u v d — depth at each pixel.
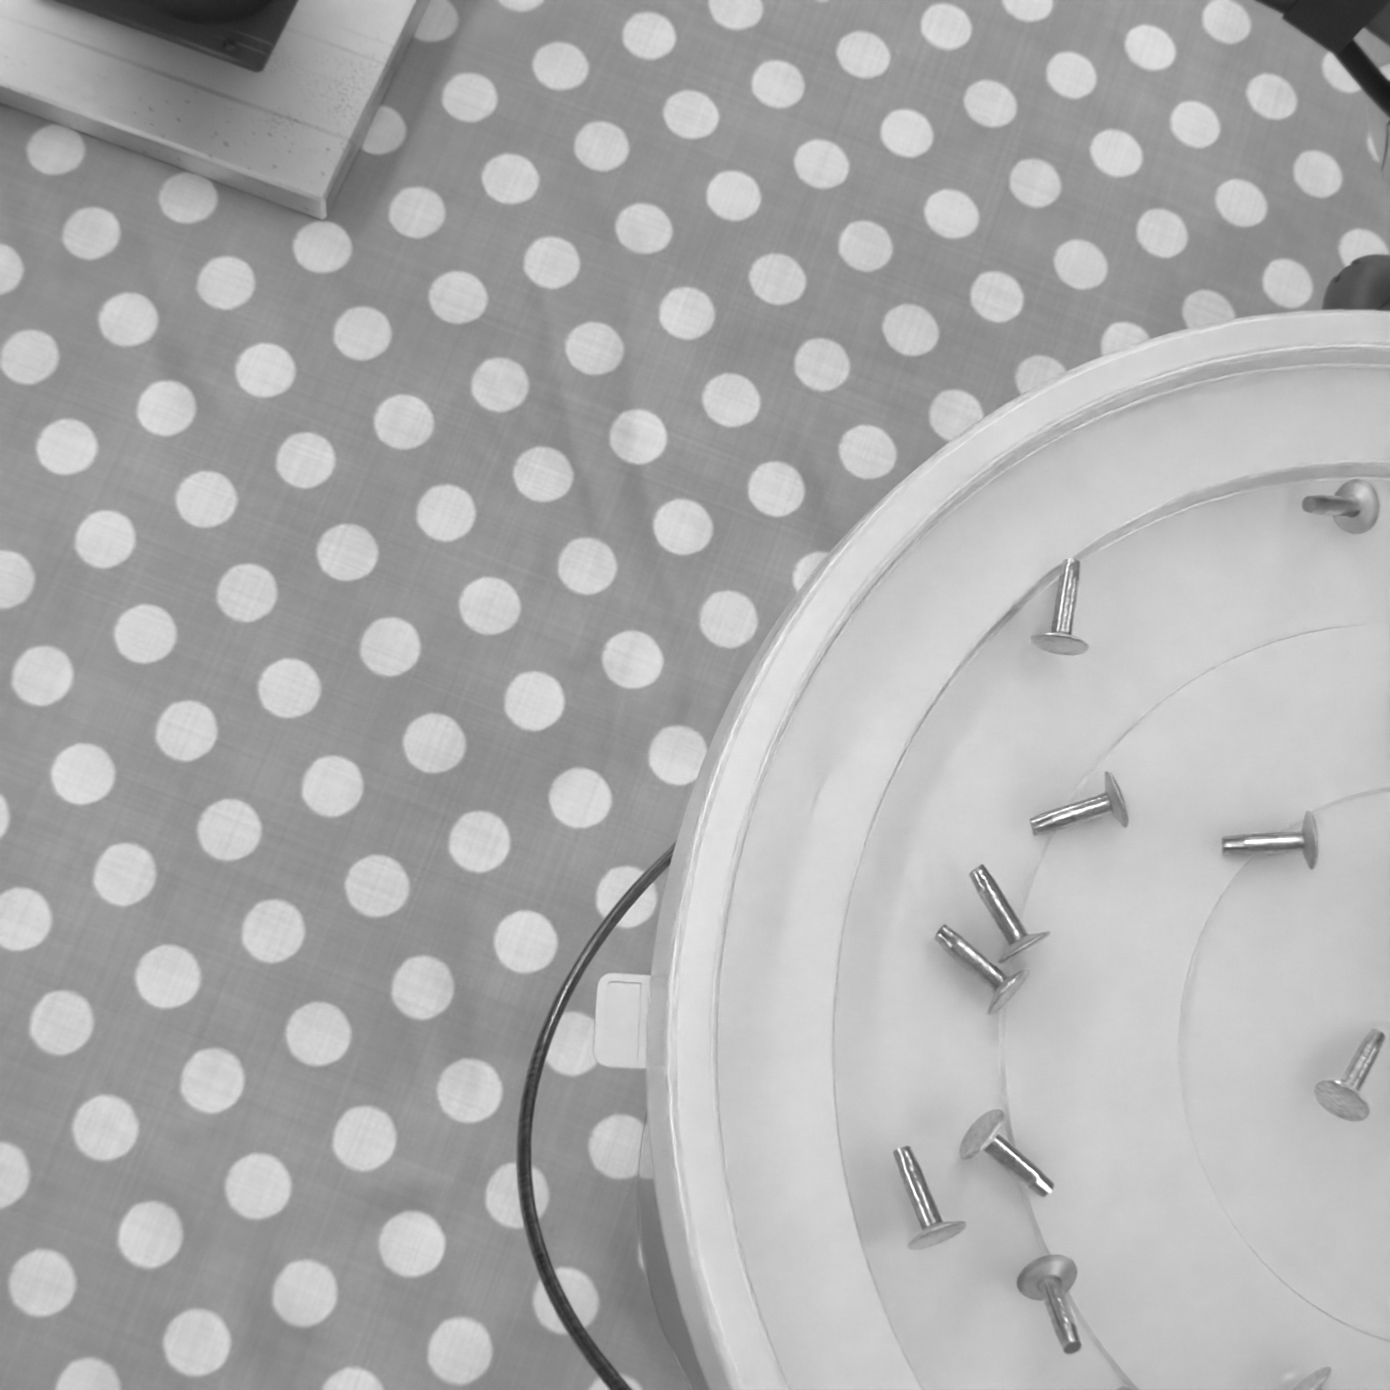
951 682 0.457
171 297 0.854
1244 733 0.460
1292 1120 0.440
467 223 0.879
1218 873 0.451
